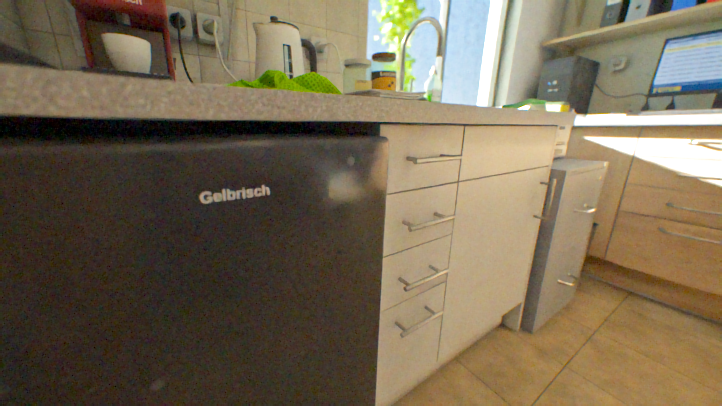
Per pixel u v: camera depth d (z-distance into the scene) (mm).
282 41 712
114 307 306
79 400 309
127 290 309
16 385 278
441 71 1502
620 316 1284
